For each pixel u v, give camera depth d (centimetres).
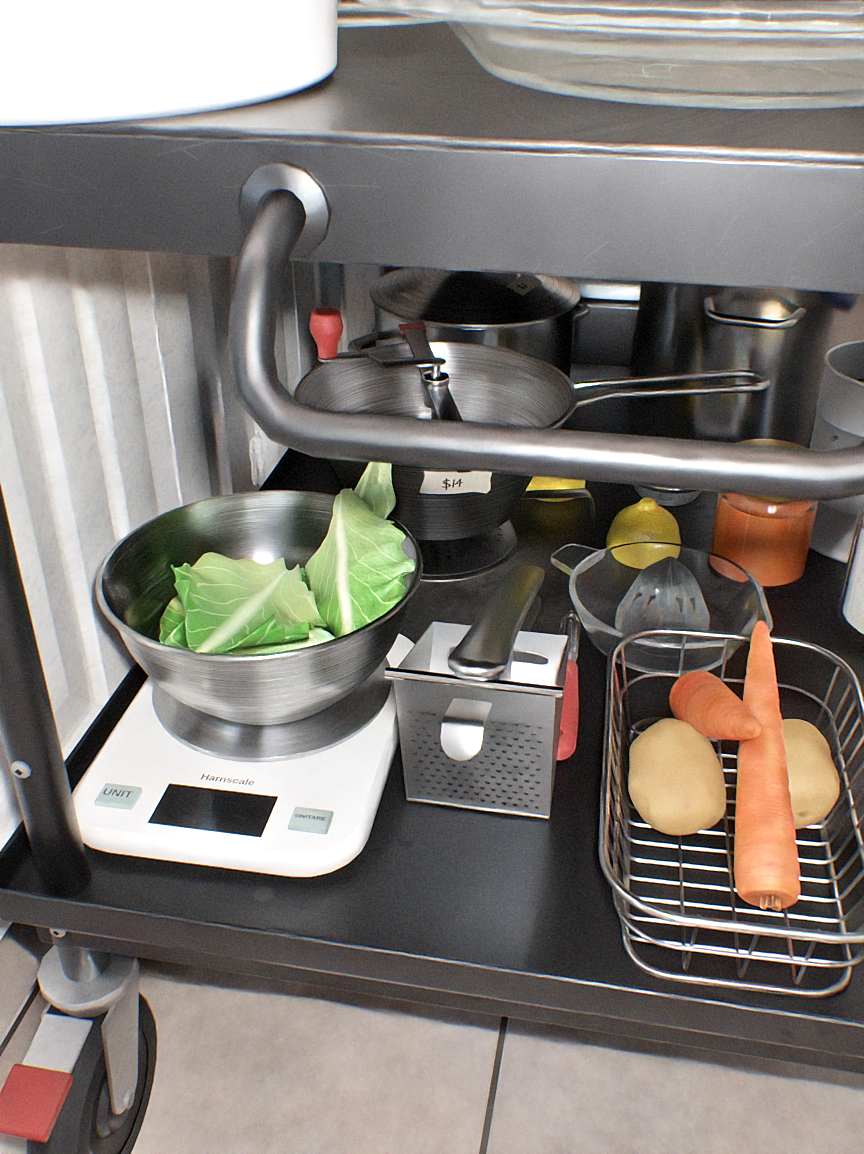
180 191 35.3
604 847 53.5
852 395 82.3
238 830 59.9
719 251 33.3
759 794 57.9
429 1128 71.1
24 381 64.9
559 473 31.6
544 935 56.7
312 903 58.5
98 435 74.7
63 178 35.8
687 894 59.1
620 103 38.0
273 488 96.8
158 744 65.9
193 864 60.8
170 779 63.3
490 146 32.9
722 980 54.0
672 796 59.7
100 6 32.6
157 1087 73.5
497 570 87.0
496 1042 76.5
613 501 96.8
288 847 58.9
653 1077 74.2
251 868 59.1
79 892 59.0
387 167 33.8
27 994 79.6
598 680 75.0
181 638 65.6
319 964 54.5
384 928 57.1
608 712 62.2
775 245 32.9
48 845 56.6
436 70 44.7
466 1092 73.3
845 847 62.0
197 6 34.0
